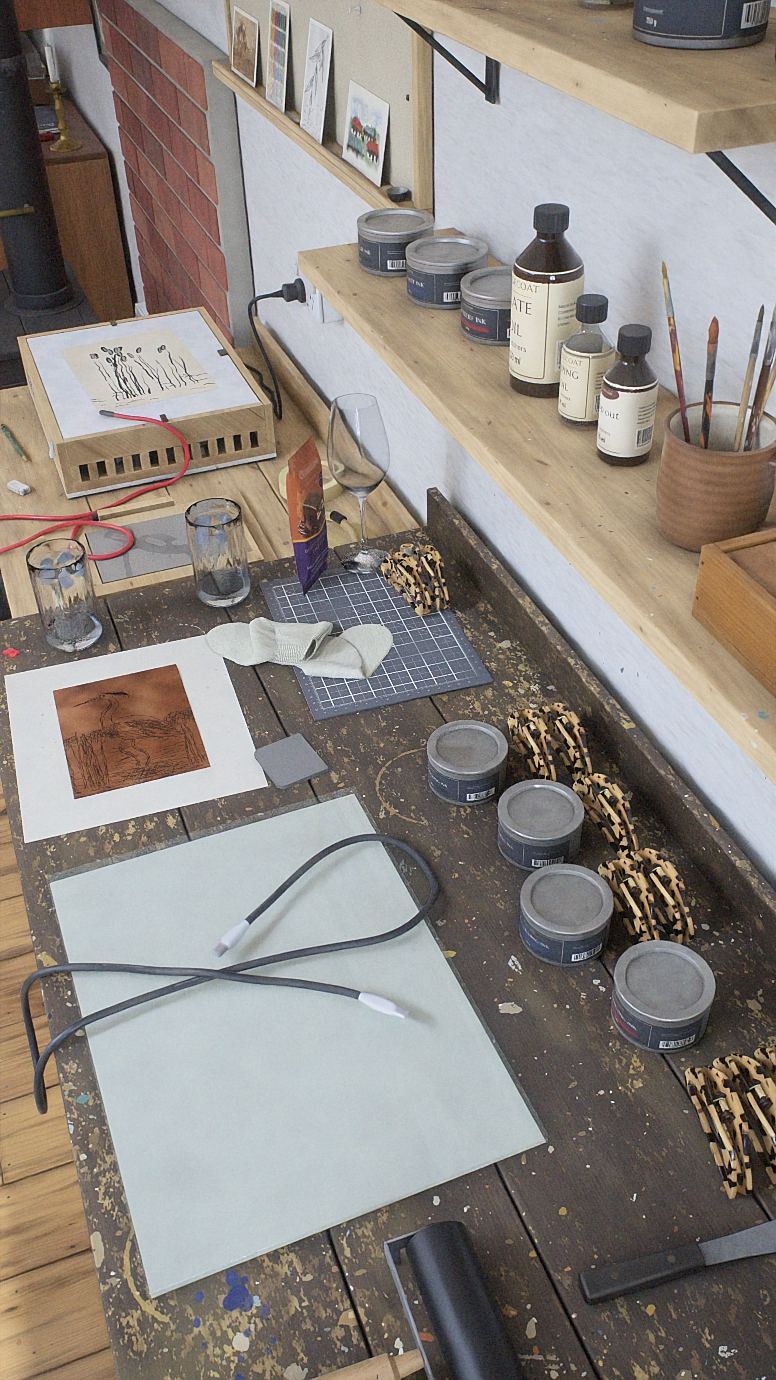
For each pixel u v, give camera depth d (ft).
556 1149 3.254
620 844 3.999
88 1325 5.760
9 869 8.054
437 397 3.670
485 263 4.188
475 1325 2.741
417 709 4.694
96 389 6.959
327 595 5.296
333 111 5.776
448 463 5.620
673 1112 3.330
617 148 3.639
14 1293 5.885
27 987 3.766
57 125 13.120
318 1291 2.979
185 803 4.320
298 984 3.627
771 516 3.088
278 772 4.410
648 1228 3.080
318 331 7.120
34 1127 6.577
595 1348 2.859
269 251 7.719
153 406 6.773
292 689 4.810
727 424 2.985
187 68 7.690
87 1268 5.970
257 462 6.960
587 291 4.020
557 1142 3.270
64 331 7.627
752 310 3.217
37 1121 6.604
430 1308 2.823
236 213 7.965
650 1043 3.454
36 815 4.293
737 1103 3.138
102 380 7.051
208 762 4.480
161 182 9.443
